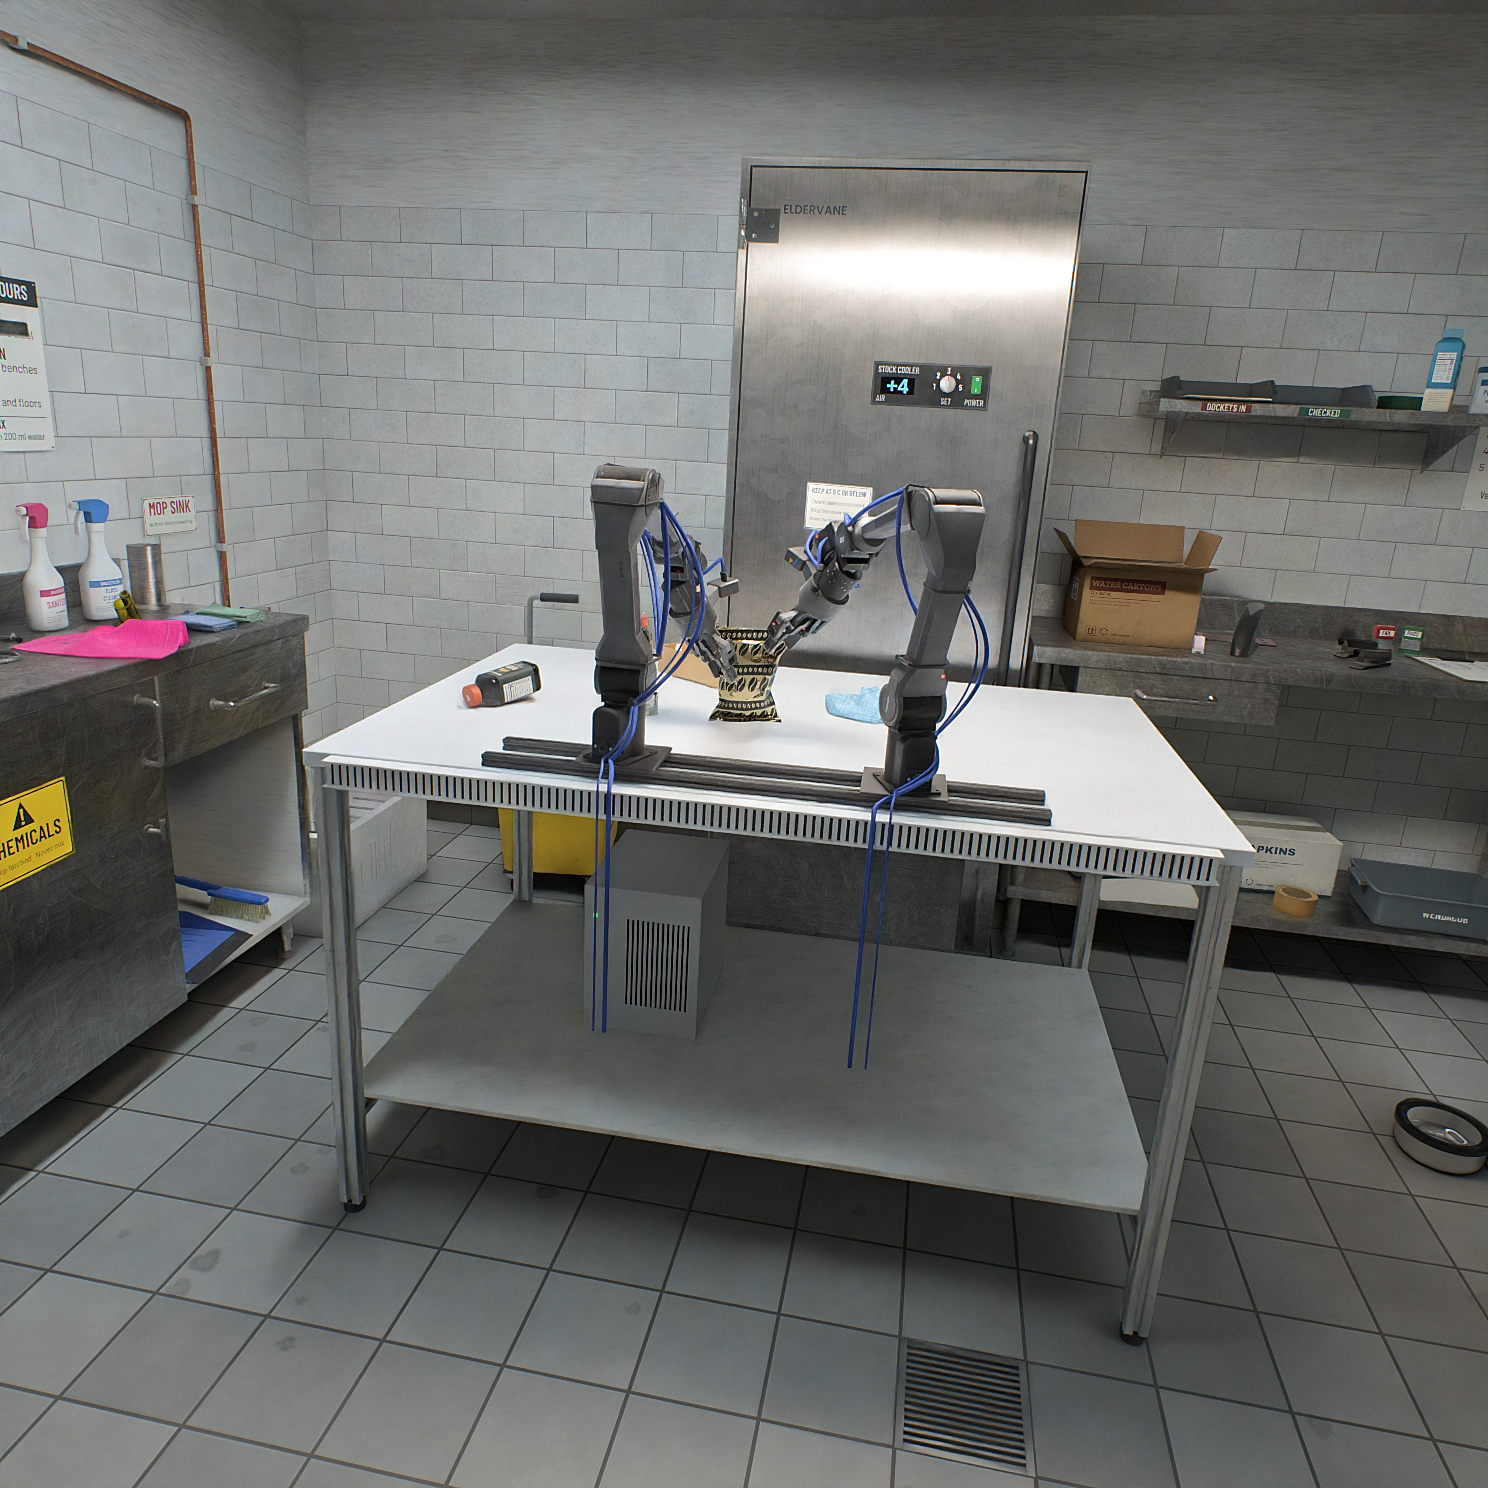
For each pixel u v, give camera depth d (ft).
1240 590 10.185
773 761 5.747
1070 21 9.203
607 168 10.209
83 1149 6.716
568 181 10.306
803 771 5.425
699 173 10.072
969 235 7.428
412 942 9.571
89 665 6.542
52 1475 4.688
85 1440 4.853
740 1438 5.043
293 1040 7.994
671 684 7.328
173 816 9.188
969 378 7.660
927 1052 6.942
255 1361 5.301
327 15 10.190
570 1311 5.707
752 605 8.415
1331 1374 5.586
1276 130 9.141
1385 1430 5.280
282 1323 5.529
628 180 10.204
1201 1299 6.034
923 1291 5.977
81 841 6.458
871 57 9.552
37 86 7.567
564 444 11.003
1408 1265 6.381
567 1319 5.655
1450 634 9.880
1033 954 10.018
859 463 7.975
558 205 10.382
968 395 7.692
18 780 5.956
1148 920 10.889
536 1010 7.170
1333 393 9.353
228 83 9.474
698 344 10.491
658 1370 5.381
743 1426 5.105
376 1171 6.671
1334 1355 5.706
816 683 7.603
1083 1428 5.197
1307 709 10.364
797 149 9.863
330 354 11.202
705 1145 5.937
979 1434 5.135
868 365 7.778
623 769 5.236
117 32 8.211
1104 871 4.876
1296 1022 9.073
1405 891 9.931
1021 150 9.532
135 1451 4.815
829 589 5.774
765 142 9.896
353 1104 6.097
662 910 6.701
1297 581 10.071
